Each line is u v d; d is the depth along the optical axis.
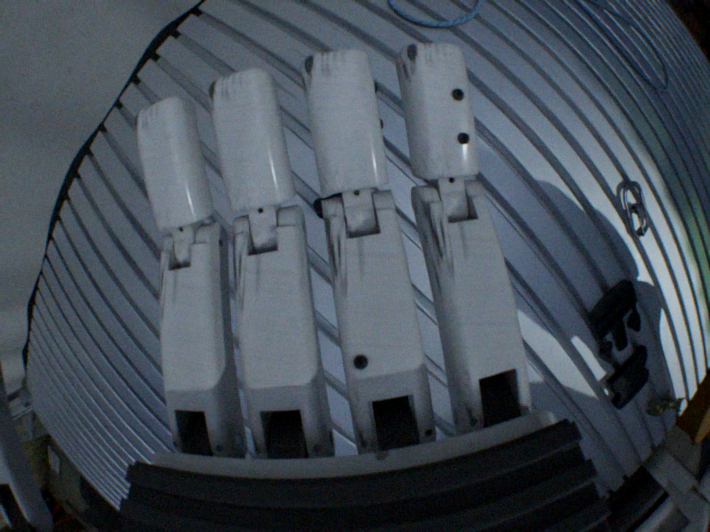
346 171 0.058
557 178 0.211
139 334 0.250
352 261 0.058
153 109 0.050
